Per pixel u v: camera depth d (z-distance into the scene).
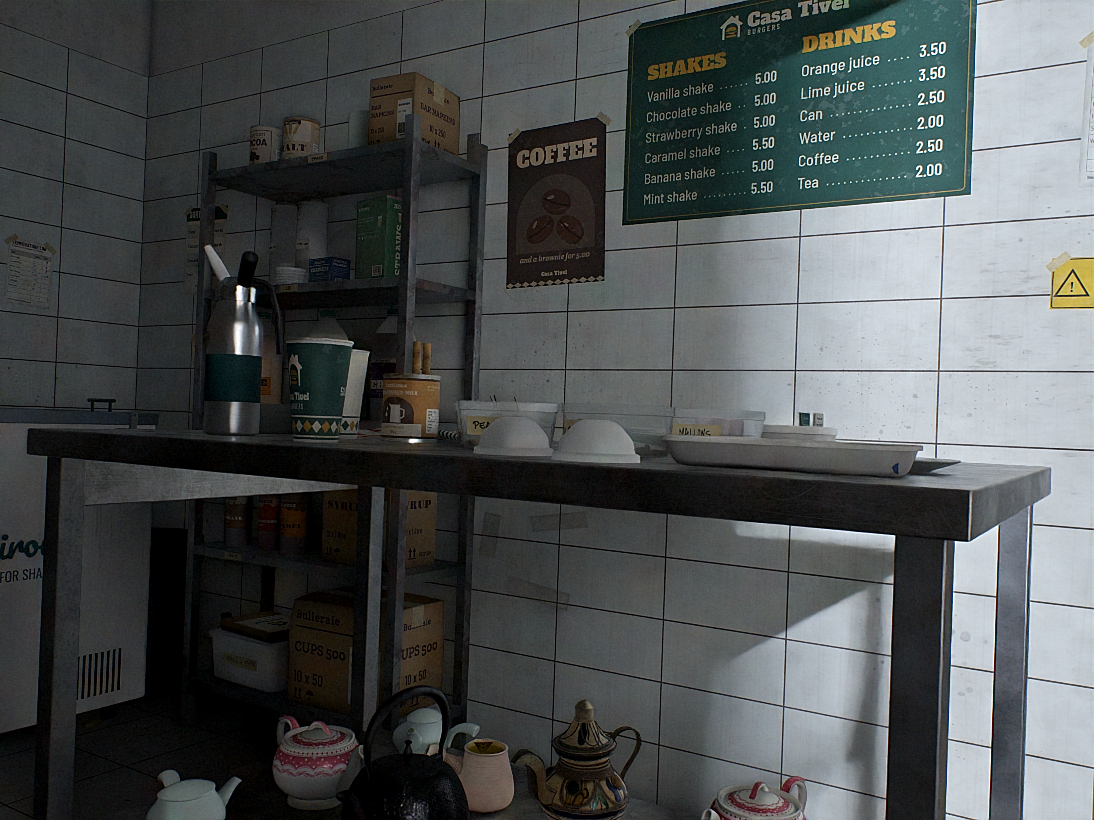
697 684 2.212
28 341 3.058
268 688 2.592
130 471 1.533
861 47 2.047
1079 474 1.807
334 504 2.499
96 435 1.315
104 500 1.496
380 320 2.773
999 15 1.903
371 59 2.819
